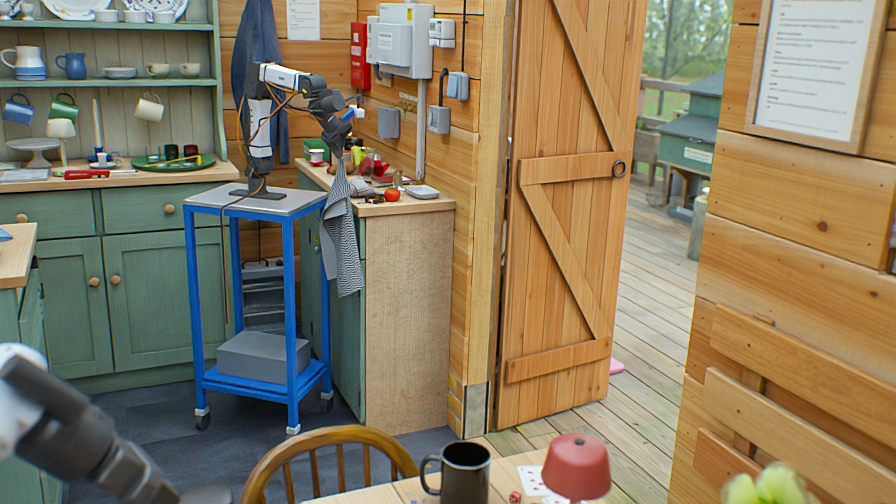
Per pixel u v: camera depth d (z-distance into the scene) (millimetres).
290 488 1347
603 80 2731
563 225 2837
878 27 1187
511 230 2713
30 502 2014
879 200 1229
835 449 1304
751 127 1437
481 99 2529
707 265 1599
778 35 1372
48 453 864
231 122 3446
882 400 1215
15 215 2813
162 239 3048
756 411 1461
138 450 978
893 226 1218
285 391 2756
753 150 1458
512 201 2680
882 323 1244
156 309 3124
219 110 3242
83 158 3229
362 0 3465
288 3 3396
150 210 2998
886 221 1221
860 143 1239
